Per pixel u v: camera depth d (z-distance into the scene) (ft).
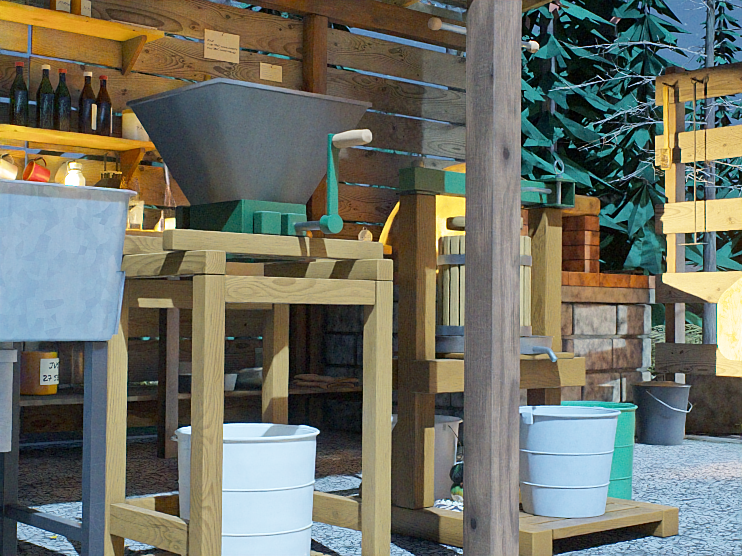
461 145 21.074
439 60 20.752
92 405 6.623
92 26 15.764
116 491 7.877
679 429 16.751
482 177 8.054
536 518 9.190
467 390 8.104
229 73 17.813
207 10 17.577
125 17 16.663
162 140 7.957
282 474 7.553
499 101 8.024
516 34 8.152
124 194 6.664
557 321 10.745
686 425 19.209
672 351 17.599
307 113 7.706
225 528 7.477
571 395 16.816
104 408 6.671
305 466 7.714
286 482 7.573
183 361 17.181
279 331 8.793
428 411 9.653
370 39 19.695
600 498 9.309
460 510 9.971
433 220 9.733
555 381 10.359
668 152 17.523
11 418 6.923
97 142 15.741
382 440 7.896
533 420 9.252
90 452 6.612
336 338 18.368
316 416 18.409
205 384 6.983
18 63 15.256
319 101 7.736
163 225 14.605
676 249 17.712
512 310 8.071
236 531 7.470
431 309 9.698
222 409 7.059
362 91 19.562
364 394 7.958
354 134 7.267
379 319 7.899
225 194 7.715
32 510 7.265
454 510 9.985
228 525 7.474
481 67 8.093
